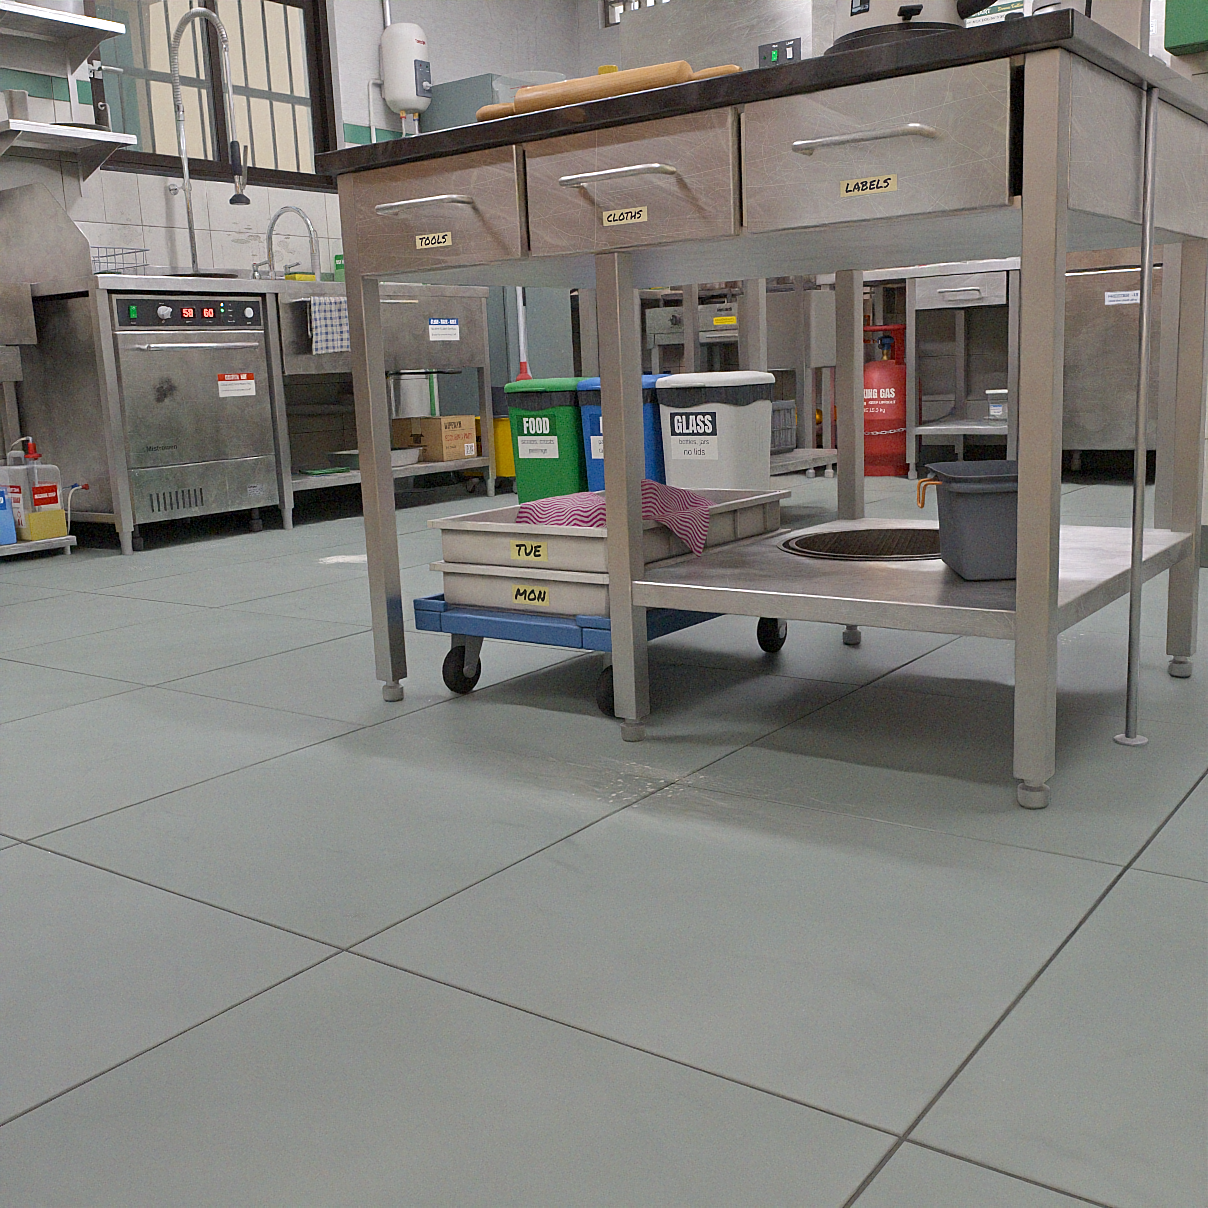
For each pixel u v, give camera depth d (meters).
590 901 1.312
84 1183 0.884
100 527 4.772
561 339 6.124
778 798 1.593
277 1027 1.085
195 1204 0.856
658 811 1.567
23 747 1.967
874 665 2.250
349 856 1.464
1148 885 1.292
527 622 1.996
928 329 5.939
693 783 1.664
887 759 1.727
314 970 1.186
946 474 1.668
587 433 3.790
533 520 2.287
